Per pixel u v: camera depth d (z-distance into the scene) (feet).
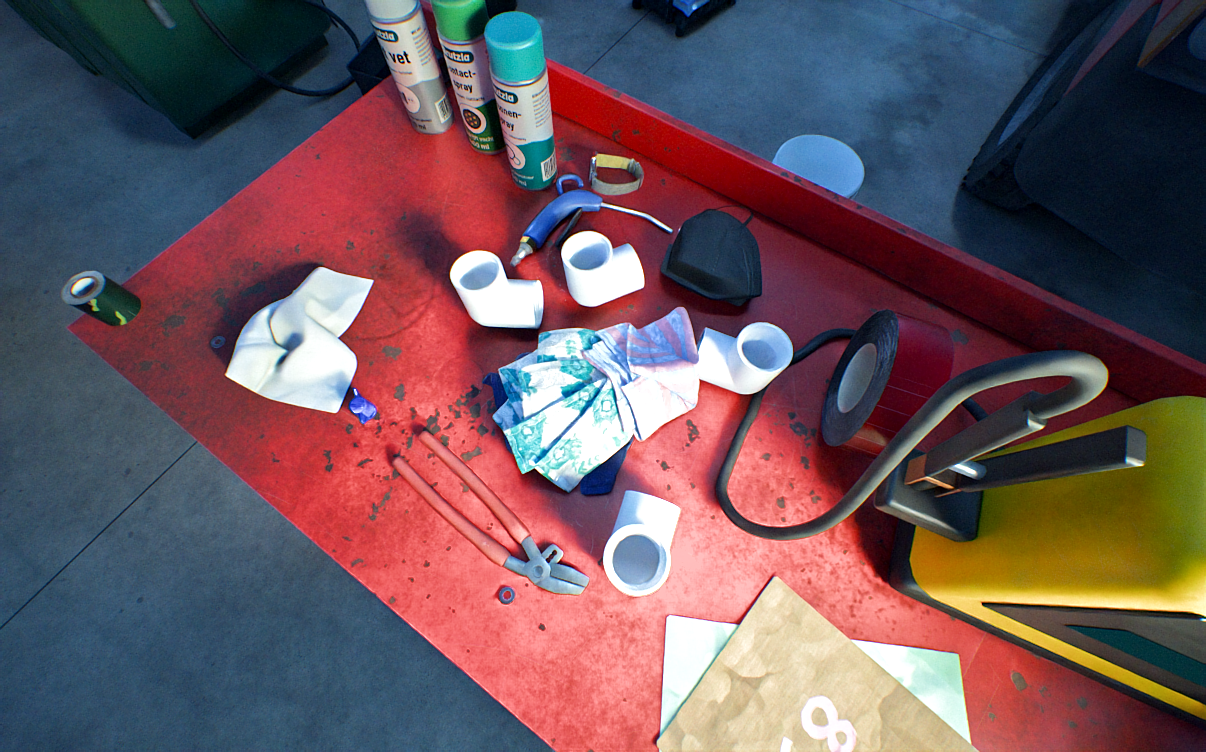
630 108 2.145
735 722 1.419
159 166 6.277
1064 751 1.398
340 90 6.815
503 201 2.209
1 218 5.941
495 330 1.945
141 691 3.986
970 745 1.396
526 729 3.881
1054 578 1.013
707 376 1.736
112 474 4.694
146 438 4.837
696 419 1.796
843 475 1.713
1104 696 1.451
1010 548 1.130
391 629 4.164
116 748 3.834
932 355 1.356
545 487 1.698
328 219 2.169
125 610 4.224
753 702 1.437
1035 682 1.465
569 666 1.483
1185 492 0.839
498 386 1.773
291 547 4.428
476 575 1.585
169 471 4.705
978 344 1.918
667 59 7.098
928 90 6.831
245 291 2.019
